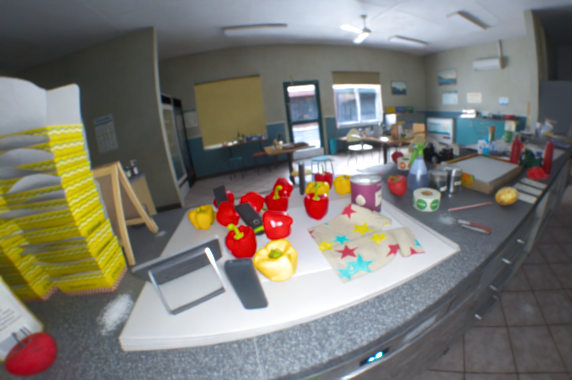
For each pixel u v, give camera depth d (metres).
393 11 3.021
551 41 2.577
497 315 0.836
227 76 4.221
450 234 0.491
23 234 0.176
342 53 5.152
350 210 0.613
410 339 0.328
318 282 0.392
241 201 0.664
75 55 1.541
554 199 1.284
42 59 1.207
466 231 0.488
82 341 0.165
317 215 0.622
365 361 0.277
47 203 0.205
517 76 3.503
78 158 0.282
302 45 4.695
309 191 0.735
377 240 0.506
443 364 0.680
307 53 4.803
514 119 3.908
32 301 0.186
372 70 5.628
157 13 1.792
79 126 0.284
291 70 4.775
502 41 3.523
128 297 0.306
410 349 0.343
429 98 6.546
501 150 0.963
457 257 0.403
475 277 0.379
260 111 4.737
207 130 4.340
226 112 4.421
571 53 2.529
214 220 0.653
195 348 0.233
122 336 0.205
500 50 3.671
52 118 0.247
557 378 0.359
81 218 0.269
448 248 0.431
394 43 4.999
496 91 4.201
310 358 0.237
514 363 0.526
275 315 0.313
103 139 2.137
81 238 0.249
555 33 2.259
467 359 0.658
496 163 0.871
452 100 5.672
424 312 0.304
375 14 3.187
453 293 0.340
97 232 0.308
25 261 0.185
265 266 0.367
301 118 5.207
